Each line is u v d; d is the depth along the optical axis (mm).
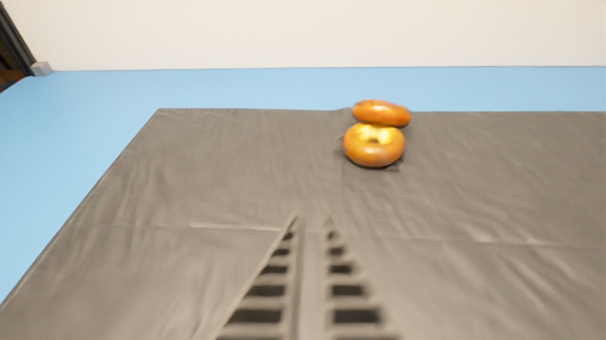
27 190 477
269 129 553
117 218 423
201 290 340
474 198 410
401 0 613
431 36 650
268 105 613
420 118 548
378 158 445
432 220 389
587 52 633
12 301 343
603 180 418
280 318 110
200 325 313
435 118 546
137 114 621
